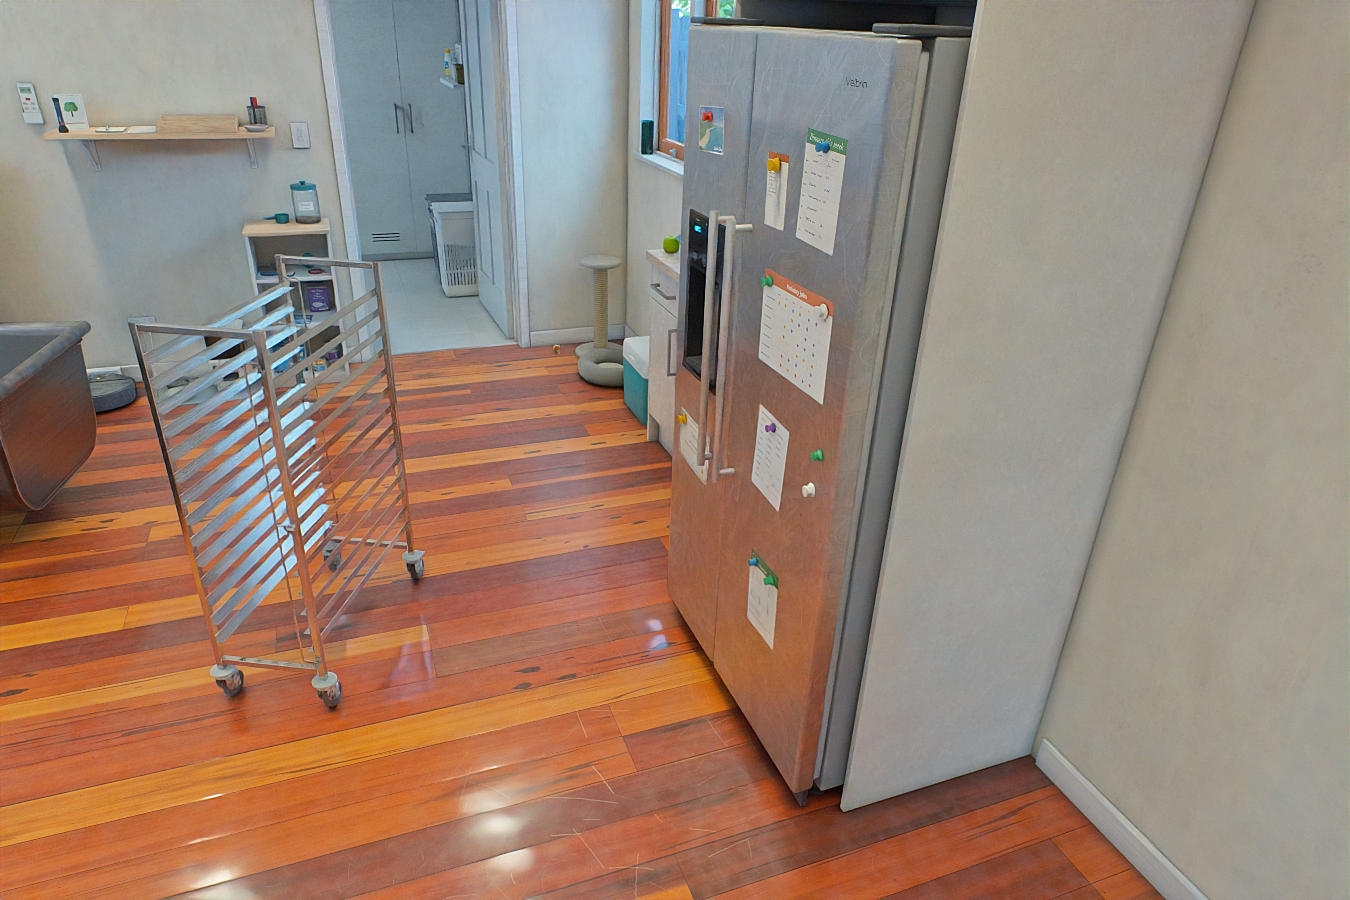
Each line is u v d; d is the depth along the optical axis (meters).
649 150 4.742
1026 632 2.157
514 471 3.783
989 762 2.354
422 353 5.030
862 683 2.032
